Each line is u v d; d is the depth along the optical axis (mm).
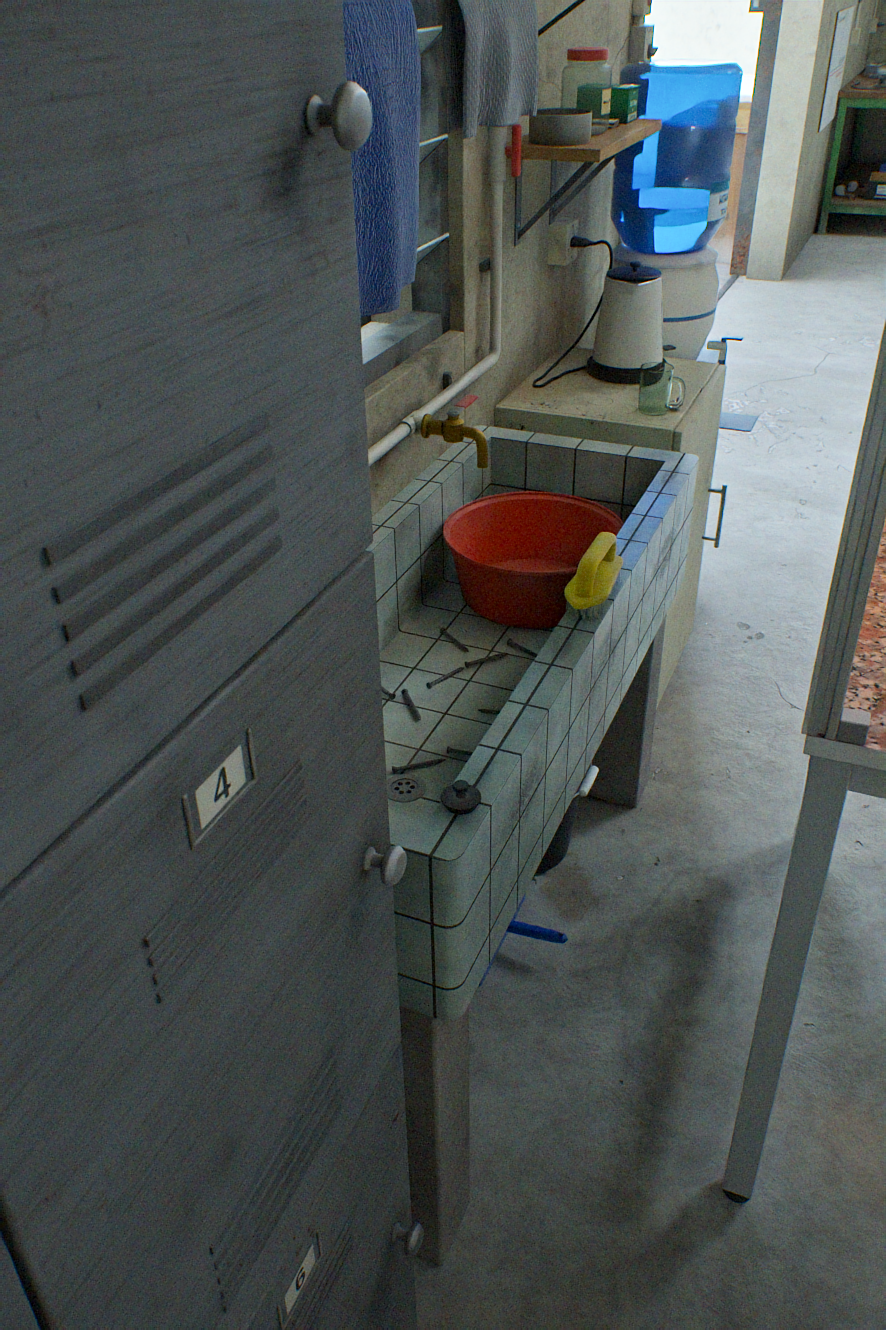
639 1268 1574
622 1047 1889
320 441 700
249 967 759
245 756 693
